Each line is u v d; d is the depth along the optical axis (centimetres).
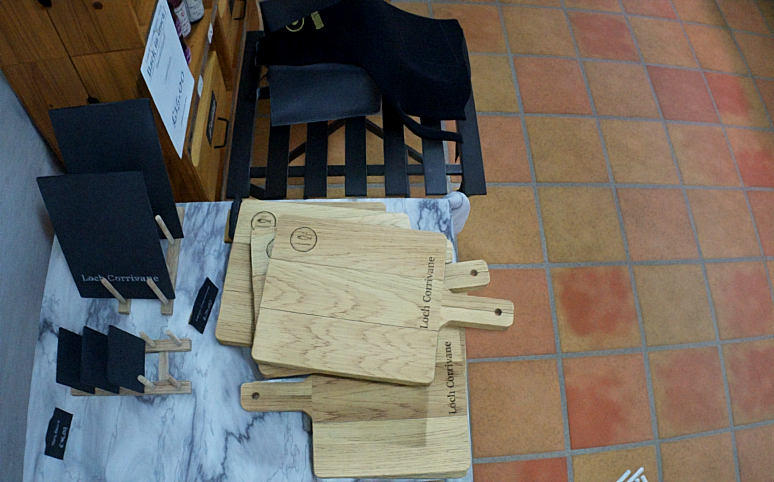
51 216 96.6
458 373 102.2
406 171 141.7
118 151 101.7
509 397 179.7
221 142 176.4
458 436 97.5
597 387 180.9
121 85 111.5
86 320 109.6
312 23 144.2
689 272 198.2
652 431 174.4
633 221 206.4
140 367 103.1
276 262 102.6
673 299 193.8
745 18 259.8
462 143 144.2
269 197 137.8
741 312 191.6
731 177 216.2
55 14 92.4
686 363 183.9
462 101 149.0
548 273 197.7
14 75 104.9
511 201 208.9
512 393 180.3
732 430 173.6
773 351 185.0
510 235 203.2
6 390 109.3
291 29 145.2
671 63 241.3
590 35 245.8
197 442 100.6
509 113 225.5
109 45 101.2
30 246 123.7
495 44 240.7
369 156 215.6
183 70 126.7
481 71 234.0
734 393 178.9
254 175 140.7
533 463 170.9
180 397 104.0
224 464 99.2
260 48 146.9
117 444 99.7
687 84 236.3
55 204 95.0
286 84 133.3
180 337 108.8
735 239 204.2
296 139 218.4
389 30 139.3
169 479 97.5
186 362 106.8
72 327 108.9
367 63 131.6
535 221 205.7
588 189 211.7
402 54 139.8
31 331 122.6
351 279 101.5
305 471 99.1
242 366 106.9
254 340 96.7
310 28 144.1
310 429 102.3
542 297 193.8
